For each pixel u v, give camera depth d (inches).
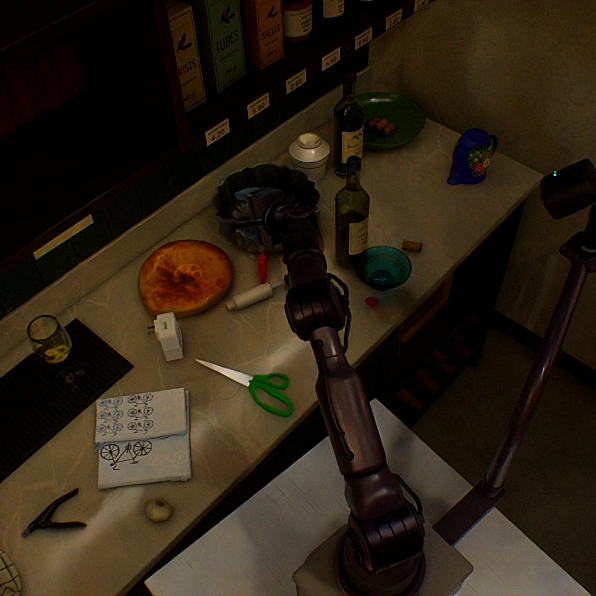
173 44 44.18
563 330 35.77
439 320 80.47
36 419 53.82
